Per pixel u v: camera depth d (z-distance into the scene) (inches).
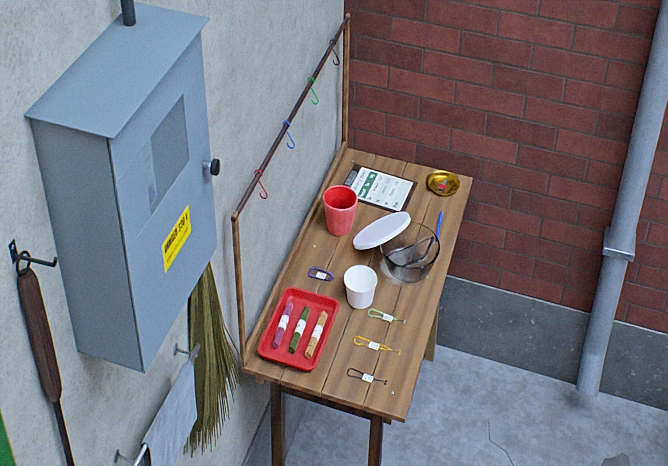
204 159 59.81
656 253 110.57
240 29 75.84
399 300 95.26
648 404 123.10
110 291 53.18
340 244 101.59
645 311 115.62
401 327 92.42
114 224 50.00
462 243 119.97
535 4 99.25
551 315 120.78
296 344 89.41
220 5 70.76
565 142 106.87
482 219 116.81
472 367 127.77
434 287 96.79
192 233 59.95
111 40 53.18
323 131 108.20
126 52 52.21
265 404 103.49
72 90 49.16
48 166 49.37
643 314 115.97
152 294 55.29
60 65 50.02
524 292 120.71
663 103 96.52
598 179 107.95
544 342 123.65
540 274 118.25
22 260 49.61
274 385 90.06
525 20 100.61
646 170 101.18
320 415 121.13
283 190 96.07
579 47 100.11
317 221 104.44
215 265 79.59
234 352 89.05
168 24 54.71
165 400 69.05
